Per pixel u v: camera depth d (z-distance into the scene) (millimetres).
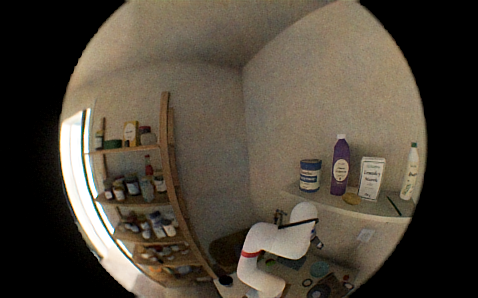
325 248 310
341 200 240
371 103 185
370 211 110
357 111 256
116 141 335
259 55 733
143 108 574
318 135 451
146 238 315
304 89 478
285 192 425
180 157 742
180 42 475
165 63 622
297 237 159
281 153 686
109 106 369
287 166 646
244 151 1027
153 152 631
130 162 518
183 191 738
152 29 227
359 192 200
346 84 270
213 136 880
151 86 590
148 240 315
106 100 334
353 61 190
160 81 627
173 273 341
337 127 357
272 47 590
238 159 994
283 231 193
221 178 908
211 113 870
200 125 825
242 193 1011
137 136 465
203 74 819
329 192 321
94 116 256
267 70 694
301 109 520
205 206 822
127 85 454
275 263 334
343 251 194
